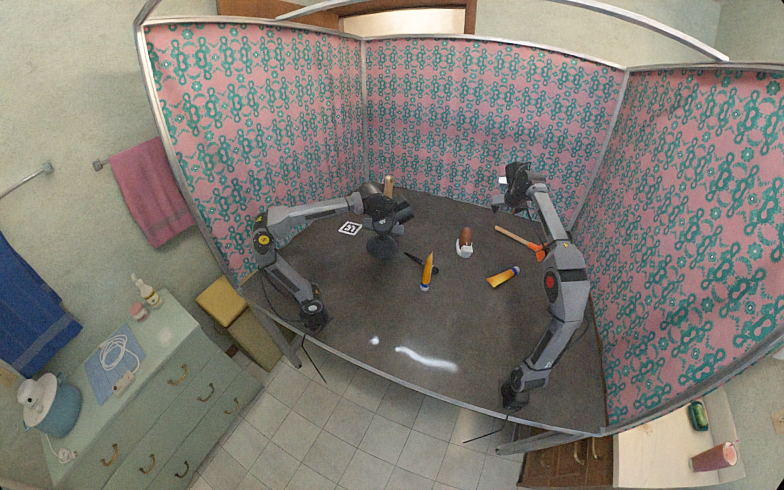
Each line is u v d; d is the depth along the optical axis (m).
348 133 1.311
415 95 1.196
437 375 0.622
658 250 0.468
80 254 0.481
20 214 0.247
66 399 0.293
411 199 1.468
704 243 0.299
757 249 0.148
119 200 0.605
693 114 0.320
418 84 1.151
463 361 0.654
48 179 0.325
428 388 0.591
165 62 0.379
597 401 0.487
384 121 1.374
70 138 0.363
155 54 0.344
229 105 0.622
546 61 0.814
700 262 0.301
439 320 0.778
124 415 0.424
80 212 0.462
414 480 0.860
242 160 0.747
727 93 0.188
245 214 0.837
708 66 0.210
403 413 1.161
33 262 0.305
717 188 0.262
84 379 0.418
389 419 1.133
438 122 1.242
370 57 1.153
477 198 1.423
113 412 0.383
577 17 0.716
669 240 0.426
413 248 1.086
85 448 0.250
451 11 1.744
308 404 1.178
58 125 0.308
